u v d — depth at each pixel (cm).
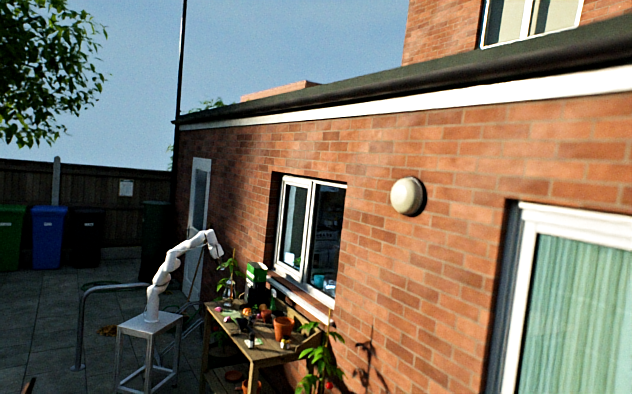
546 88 159.5
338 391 269.7
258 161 398.6
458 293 192.3
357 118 264.2
